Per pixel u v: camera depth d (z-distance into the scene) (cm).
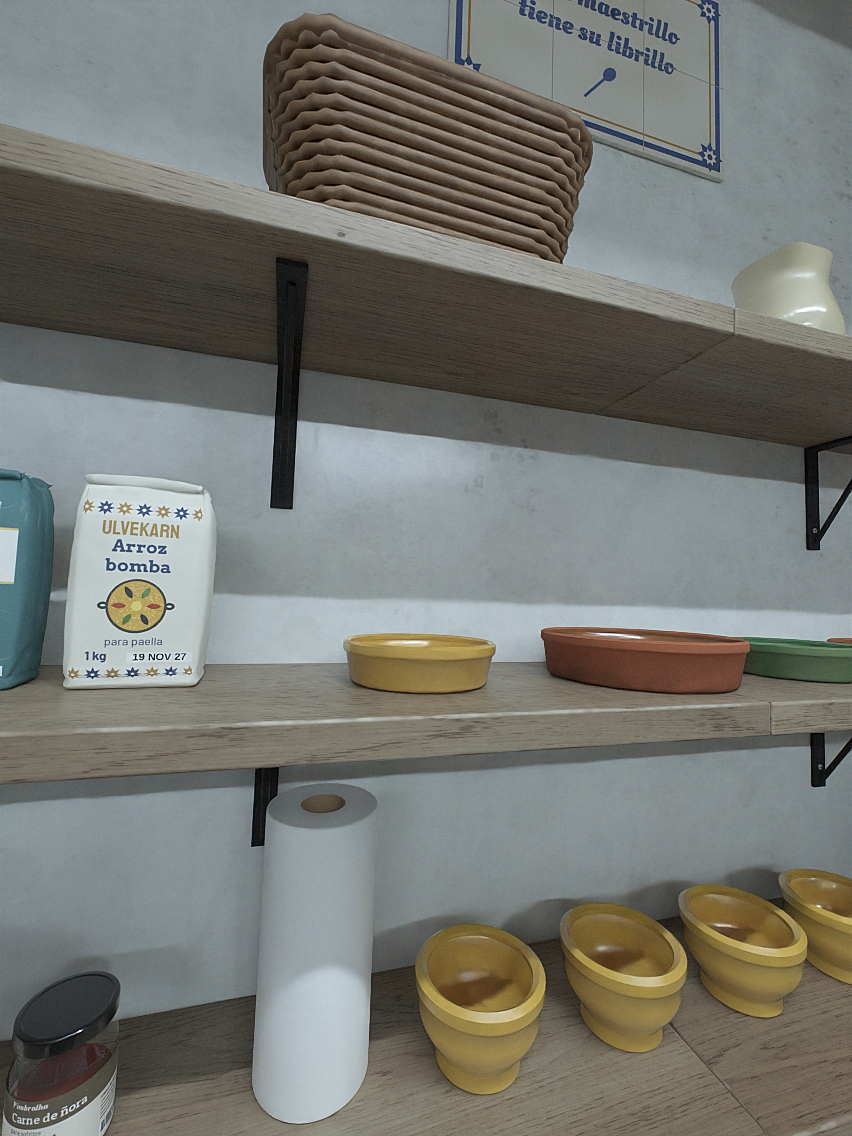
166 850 49.6
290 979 39.4
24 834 46.3
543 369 54.1
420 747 32.1
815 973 56.4
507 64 65.4
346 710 33.0
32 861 46.4
